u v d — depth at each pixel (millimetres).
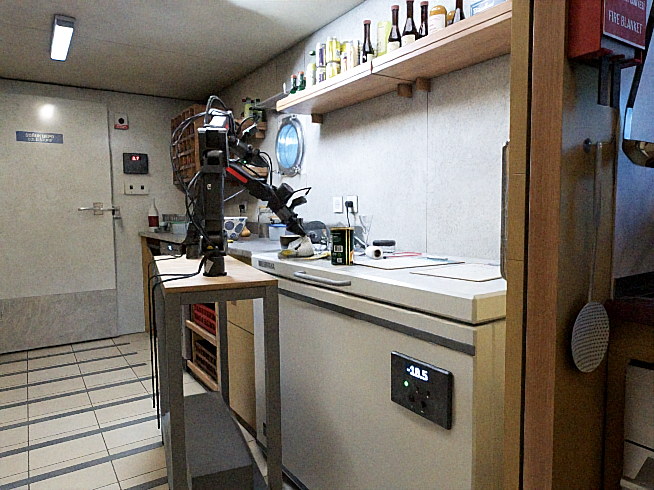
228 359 2343
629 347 756
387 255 1825
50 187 3526
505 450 791
